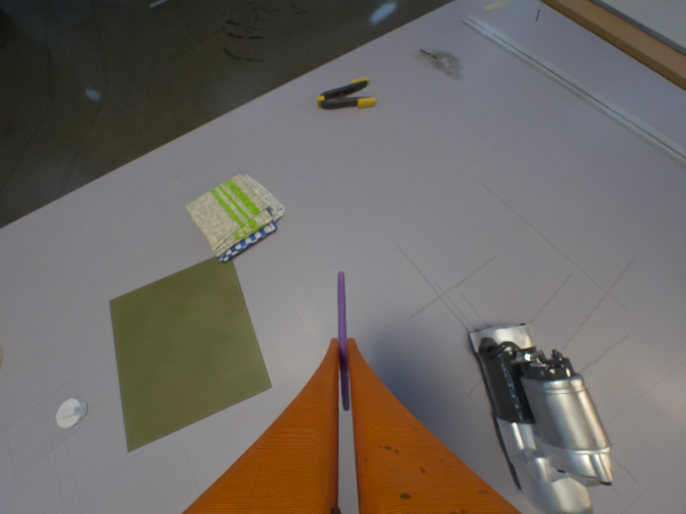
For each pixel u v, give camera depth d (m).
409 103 0.693
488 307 0.506
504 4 0.797
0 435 0.495
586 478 0.295
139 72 2.207
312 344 0.508
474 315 0.503
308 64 2.077
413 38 0.777
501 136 0.636
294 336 0.515
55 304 0.578
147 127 1.982
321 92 0.731
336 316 0.522
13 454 0.482
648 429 0.422
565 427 0.303
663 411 0.429
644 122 0.615
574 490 0.336
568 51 0.713
